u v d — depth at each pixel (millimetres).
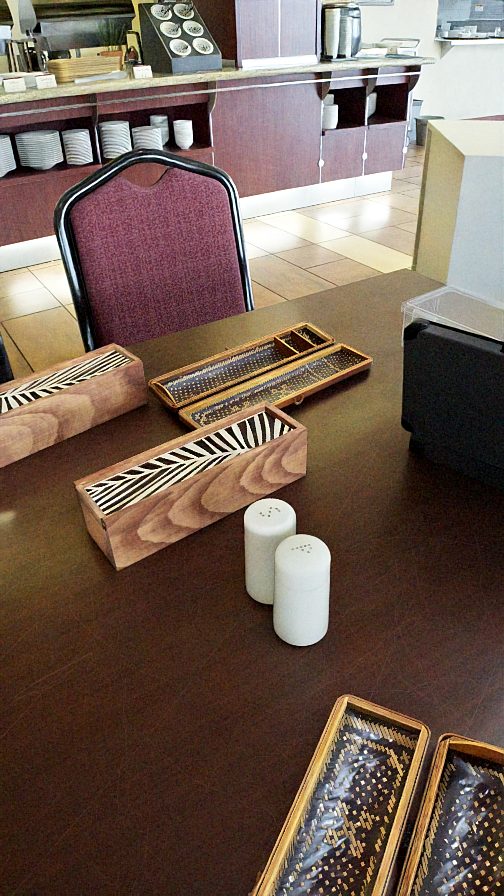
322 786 381
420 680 444
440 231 2338
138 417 743
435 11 5955
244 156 3702
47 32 3371
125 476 564
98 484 558
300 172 3967
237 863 350
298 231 3773
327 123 3935
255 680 449
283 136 3773
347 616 494
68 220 1139
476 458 615
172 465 576
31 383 711
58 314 2860
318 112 3816
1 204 3111
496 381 516
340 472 645
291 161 3891
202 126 3565
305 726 419
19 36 6097
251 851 355
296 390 780
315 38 3599
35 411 667
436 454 646
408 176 4916
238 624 491
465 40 6038
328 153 4007
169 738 415
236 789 385
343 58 3681
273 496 617
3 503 621
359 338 896
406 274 1100
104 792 385
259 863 349
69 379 716
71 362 739
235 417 627
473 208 1991
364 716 416
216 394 750
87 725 424
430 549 551
